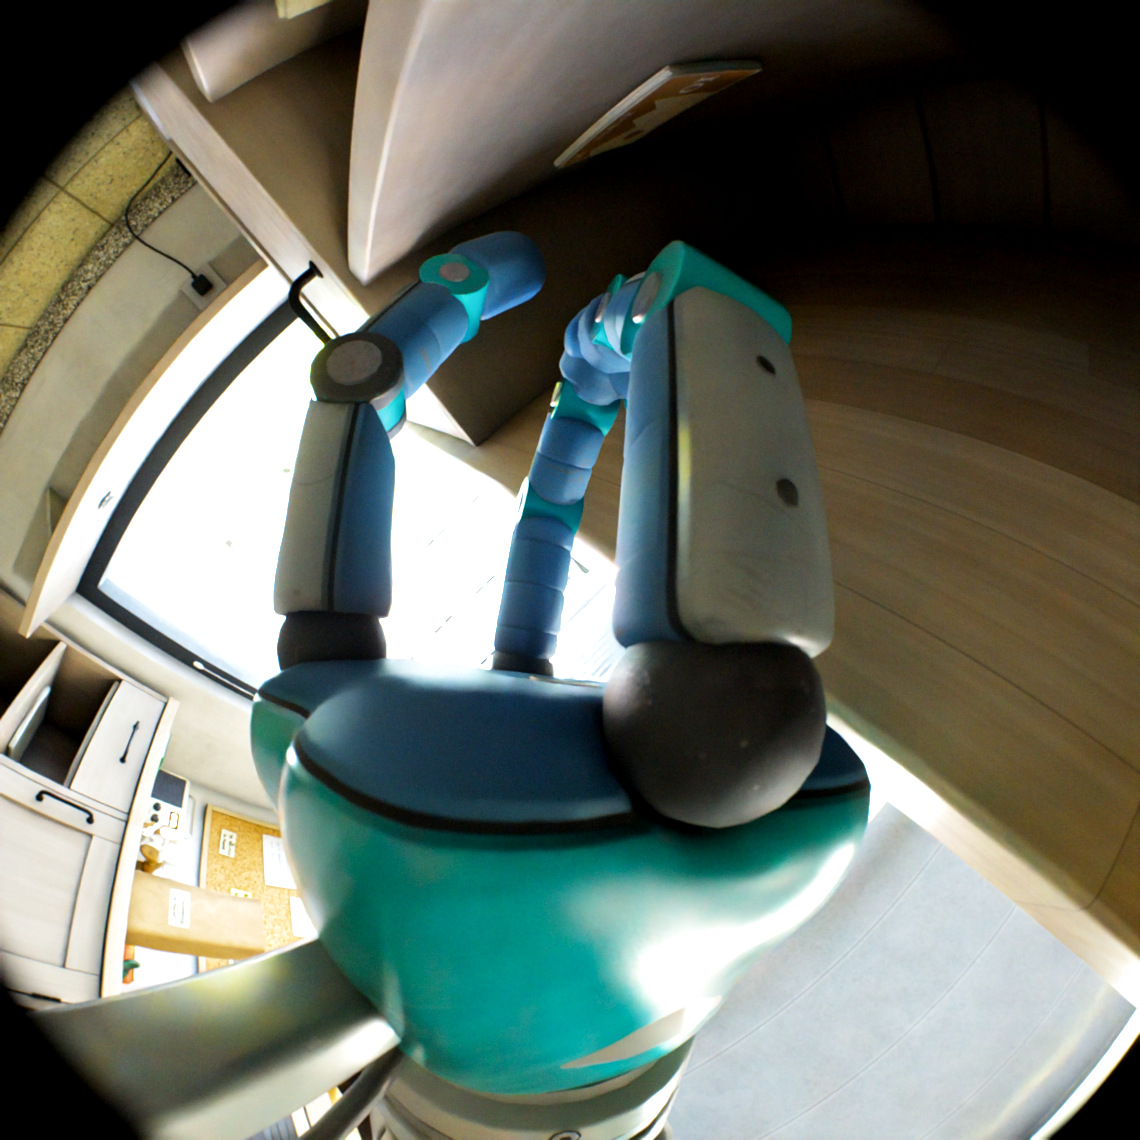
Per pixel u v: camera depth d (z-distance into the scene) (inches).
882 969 31.09
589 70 2.35
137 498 22.39
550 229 8.98
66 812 11.34
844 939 36.49
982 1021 18.52
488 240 2.16
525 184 7.00
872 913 36.71
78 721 20.65
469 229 7.92
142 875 15.11
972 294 4.92
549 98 2.83
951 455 3.54
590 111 3.78
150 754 22.09
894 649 2.92
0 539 11.49
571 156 5.63
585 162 7.33
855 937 35.88
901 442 4.05
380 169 2.73
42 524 14.80
